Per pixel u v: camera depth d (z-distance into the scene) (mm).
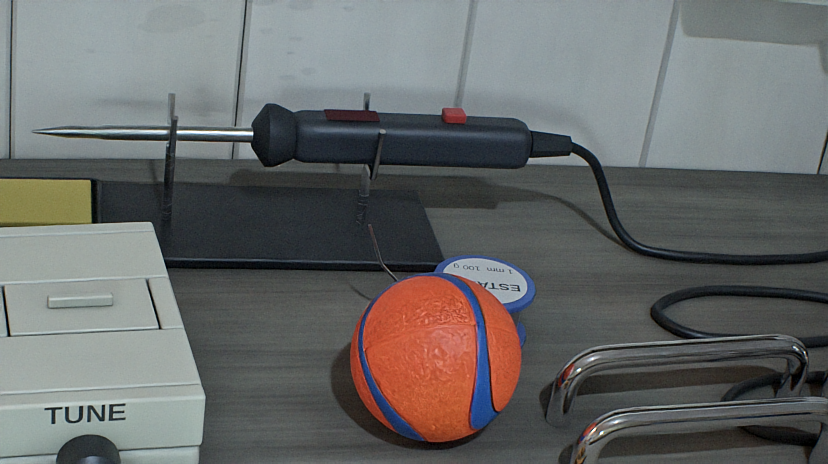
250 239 691
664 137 802
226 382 608
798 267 730
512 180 777
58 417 510
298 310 656
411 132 678
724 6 760
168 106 679
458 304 553
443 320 549
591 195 771
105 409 512
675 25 764
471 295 558
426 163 688
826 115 808
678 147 807
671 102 790
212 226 698
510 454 584
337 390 610
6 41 720
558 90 777
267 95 756
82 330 545
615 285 698
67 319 549
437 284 560
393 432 590
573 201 764
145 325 551
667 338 664
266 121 670
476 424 563
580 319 670
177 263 674
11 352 529
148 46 732
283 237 695
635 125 795
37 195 690
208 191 725
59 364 526
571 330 662
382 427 592
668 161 811
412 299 556
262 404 598
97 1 714
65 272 576
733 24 767
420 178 769
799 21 771
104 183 724
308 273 682
